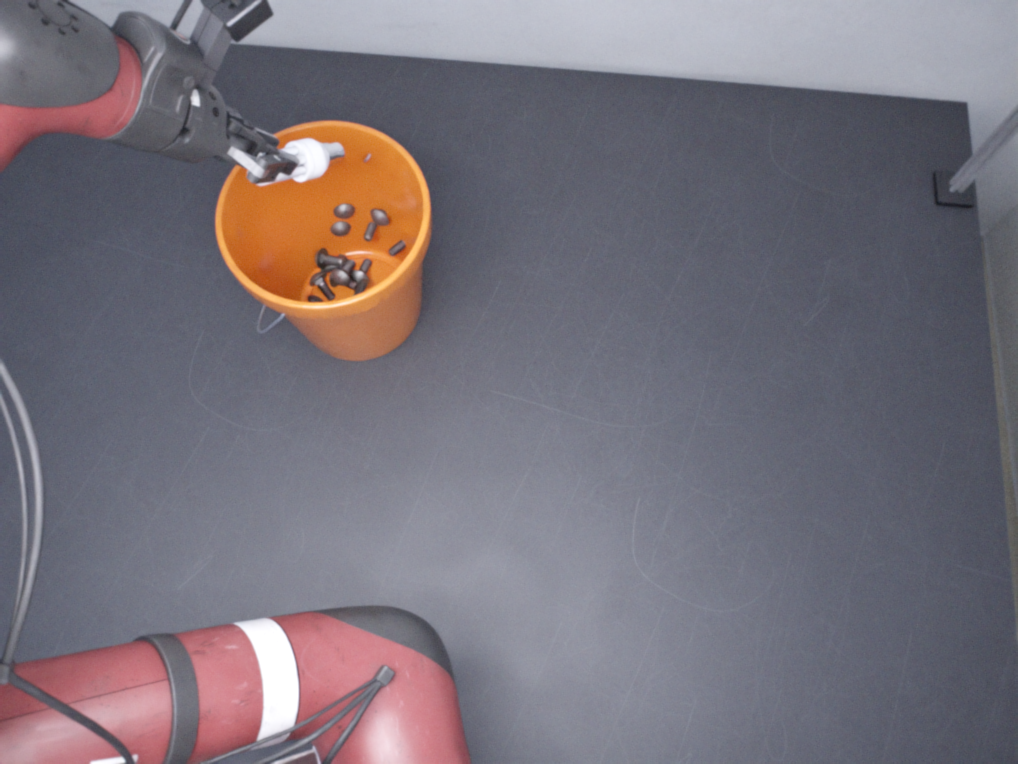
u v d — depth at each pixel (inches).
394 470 47.62
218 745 26.13
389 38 63.58
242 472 47.57
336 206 47.40
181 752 25.20
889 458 47.87
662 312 50.71
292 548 46.22
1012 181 75.24
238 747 26.80
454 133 54.70
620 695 43.84
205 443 48.10
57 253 51.93
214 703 25.77
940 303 50.93
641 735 43.22
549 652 44.51
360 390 49.12
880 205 53.07
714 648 44.58
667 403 48.89
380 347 47.90
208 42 28.04
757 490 47.28
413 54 65.07
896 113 55.26
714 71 64.58
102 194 53.25
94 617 45.03
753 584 45.64
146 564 45.93
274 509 46.90
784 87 55.89
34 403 48.84
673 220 52.70
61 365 49.59
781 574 45.81
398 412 48.70
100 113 25.44
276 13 61.85
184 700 25.13
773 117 55.14
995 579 45.73
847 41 60.62
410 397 48.99
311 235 48.95
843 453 47.96
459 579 45.71
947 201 52.64
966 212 52.93
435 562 46.00
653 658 44.42
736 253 51.98
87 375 49.39
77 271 51.54
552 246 52.11
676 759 42.86
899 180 53.65
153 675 25.21
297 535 46.45
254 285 39.26
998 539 46.42
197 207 52.95
